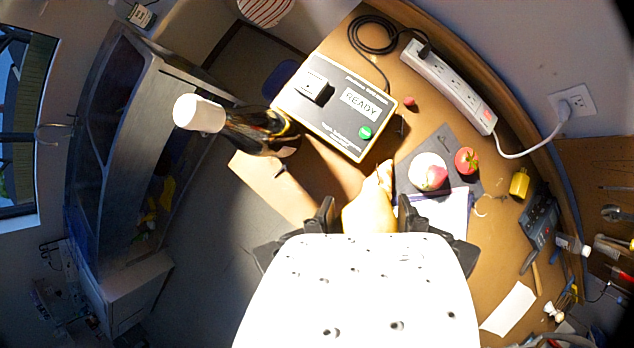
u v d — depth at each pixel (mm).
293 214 445
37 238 517
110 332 957
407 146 388
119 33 598
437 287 58
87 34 455
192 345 1801
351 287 69
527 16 113
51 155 567
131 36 569
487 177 346
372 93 338
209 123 165
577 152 140
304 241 107
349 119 349
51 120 490
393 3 322
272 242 139
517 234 322
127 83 834
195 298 1664
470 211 355
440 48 342
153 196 1433
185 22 970
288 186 444
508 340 298
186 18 952
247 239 1472
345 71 345
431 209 376
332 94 353
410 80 377
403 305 55
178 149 1337
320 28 748
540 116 228
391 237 97
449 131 362
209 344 1712
